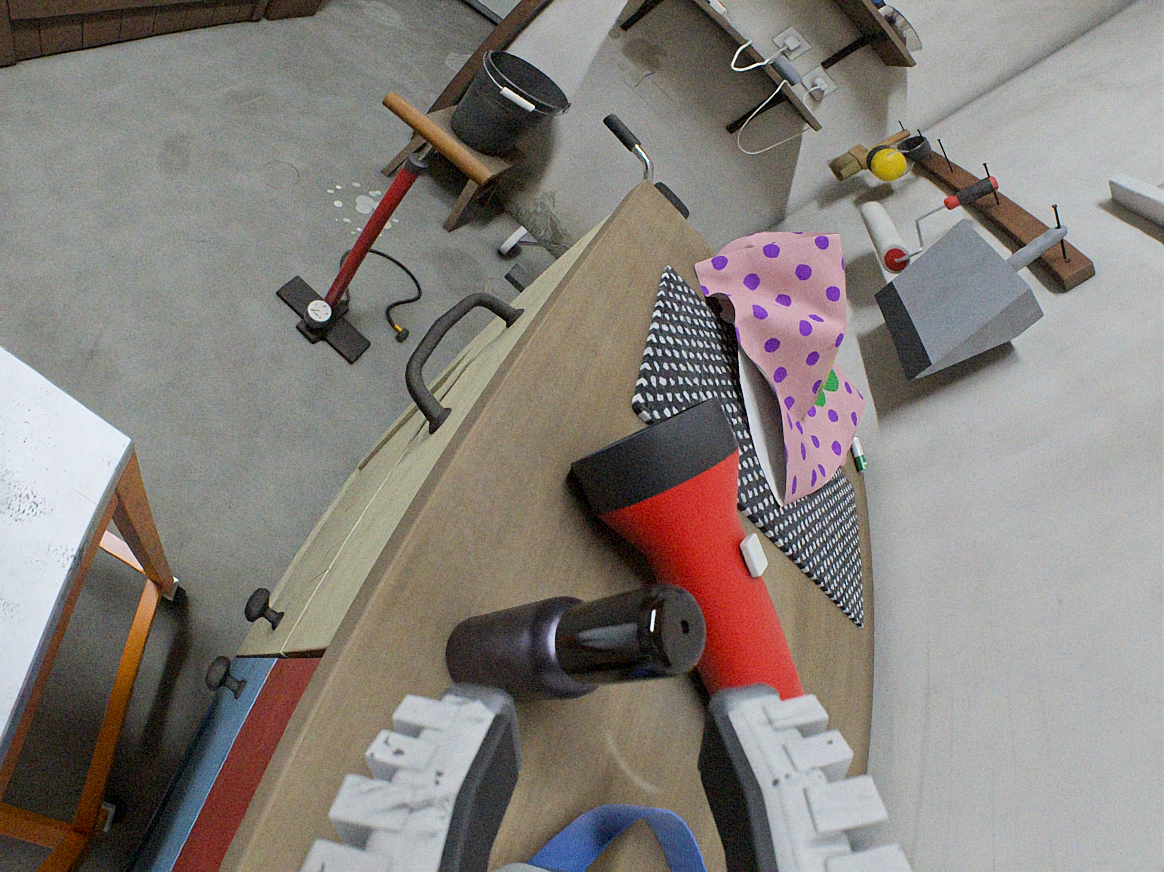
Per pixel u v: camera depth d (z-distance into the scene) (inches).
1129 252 13.40
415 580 6.10
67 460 6.53
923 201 33.07
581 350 10.40
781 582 12.44
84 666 17.45
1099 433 12.15
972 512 16.25
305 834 3.60
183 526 26.53
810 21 37.11
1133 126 15.21
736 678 7.56
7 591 4.74
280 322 37.75
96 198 25.92
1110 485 10.83
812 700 2.88
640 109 51.73
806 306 15.87
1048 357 16.16
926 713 12.56
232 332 34.10
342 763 4.36
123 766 16.48
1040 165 21.98
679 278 15.12
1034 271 19.13
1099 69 19.74
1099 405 12.61
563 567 7.84
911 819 10.05
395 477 12.47
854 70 39.39
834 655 13.30
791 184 52.56
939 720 11.95
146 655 21.02
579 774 6.31
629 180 58.91
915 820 9.92
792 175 51.71
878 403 25.20
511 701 3.22
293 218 41.93
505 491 7.69
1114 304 13.46
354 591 7.43
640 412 10.73
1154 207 11.87
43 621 5.12
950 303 20.28
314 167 45.85
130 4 25.90
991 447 17.06
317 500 35.00
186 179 33.58
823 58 39.84
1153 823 4.65
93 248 25.32
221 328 33.42
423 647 5.77
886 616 16.89
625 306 12.39
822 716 2.70
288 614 12.90
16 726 4.16
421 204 55.57
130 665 15.62
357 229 47.33
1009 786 8.29
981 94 34.11
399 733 2.88
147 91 31.20
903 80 37.64
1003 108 29.48
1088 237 16.18
